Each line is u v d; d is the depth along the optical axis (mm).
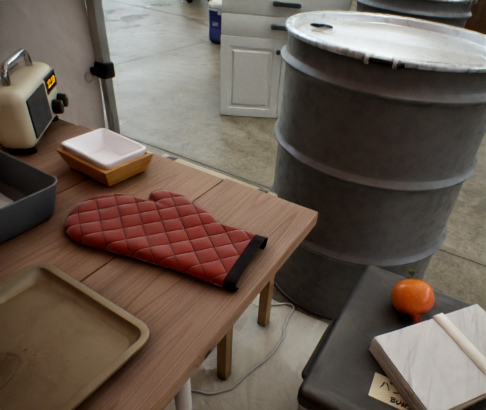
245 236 559
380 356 735
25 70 735
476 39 1221
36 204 538
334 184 1093
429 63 858
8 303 446
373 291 890
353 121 978
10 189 618
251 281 515
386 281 921
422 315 846
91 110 1206
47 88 765
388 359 712
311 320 1368
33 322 429
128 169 664
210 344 443
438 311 860
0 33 913
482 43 1203
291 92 1100
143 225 558
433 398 654
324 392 684
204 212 592
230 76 2595
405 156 999
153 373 399
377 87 909
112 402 372
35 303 450
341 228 1159
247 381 1163
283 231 606
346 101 962
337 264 1238
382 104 929
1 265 497
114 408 368
